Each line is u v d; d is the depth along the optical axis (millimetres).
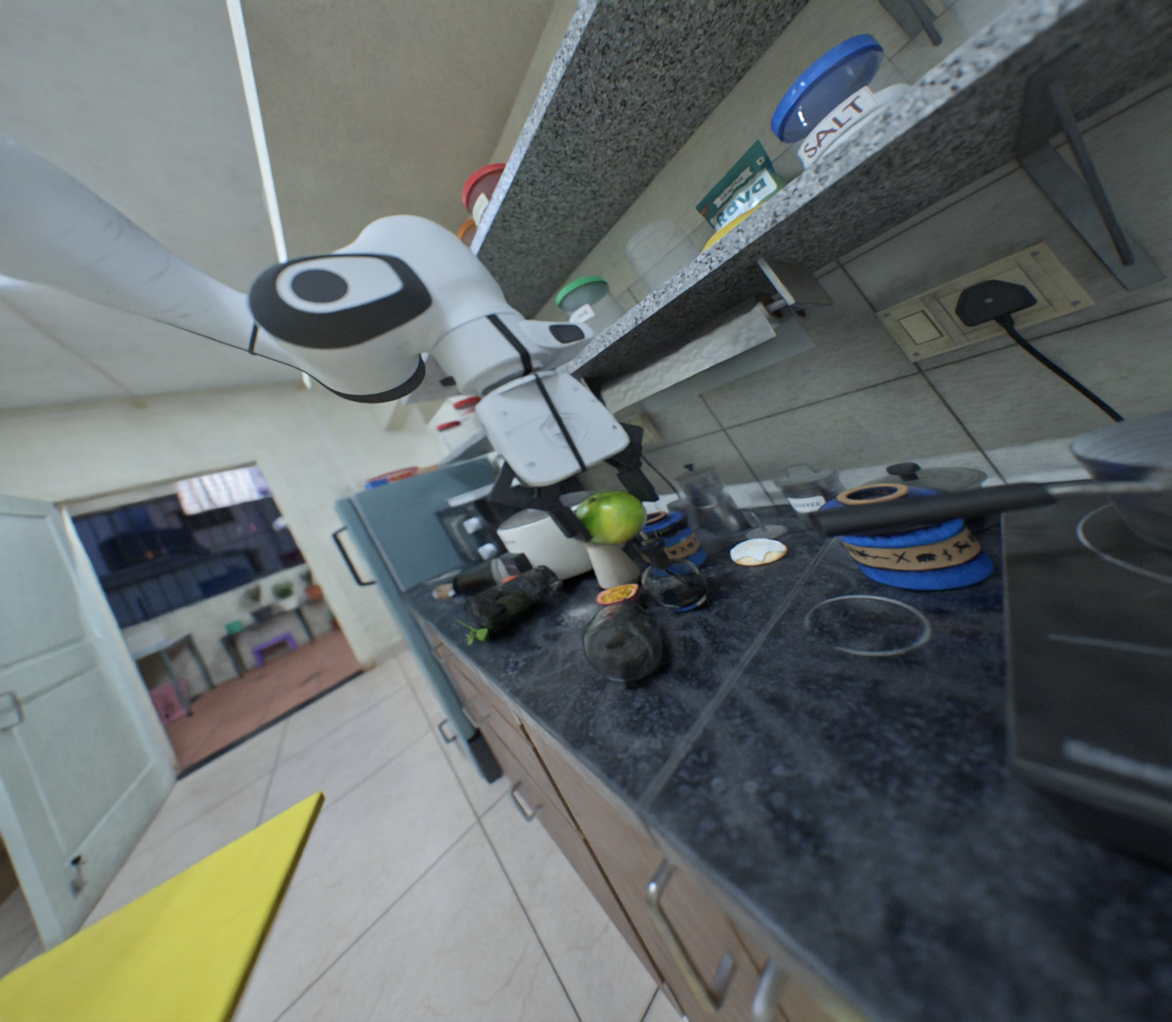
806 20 425
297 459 2602
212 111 1049
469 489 1442
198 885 245
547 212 609
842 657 276
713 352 445
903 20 373
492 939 721
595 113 461
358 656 2352
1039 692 158
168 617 3258
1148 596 184
